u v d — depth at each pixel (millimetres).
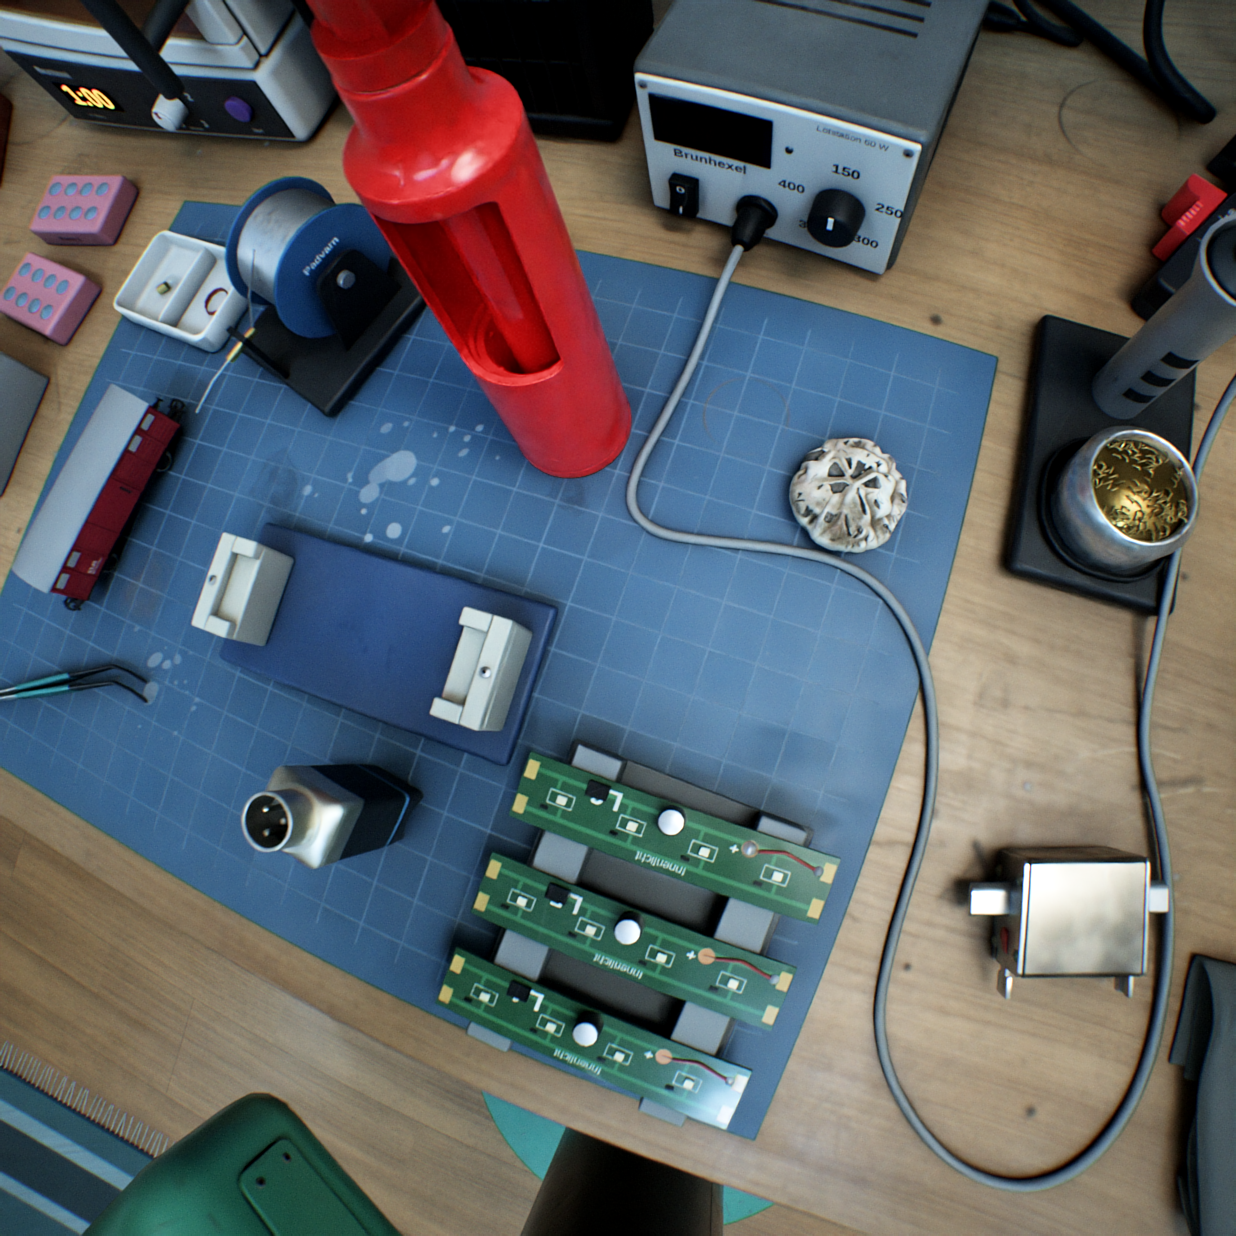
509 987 257
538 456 296
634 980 254
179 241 363
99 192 379
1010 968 240
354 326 325
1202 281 193
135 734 326
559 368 230
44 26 331
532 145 156
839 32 239
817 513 282
